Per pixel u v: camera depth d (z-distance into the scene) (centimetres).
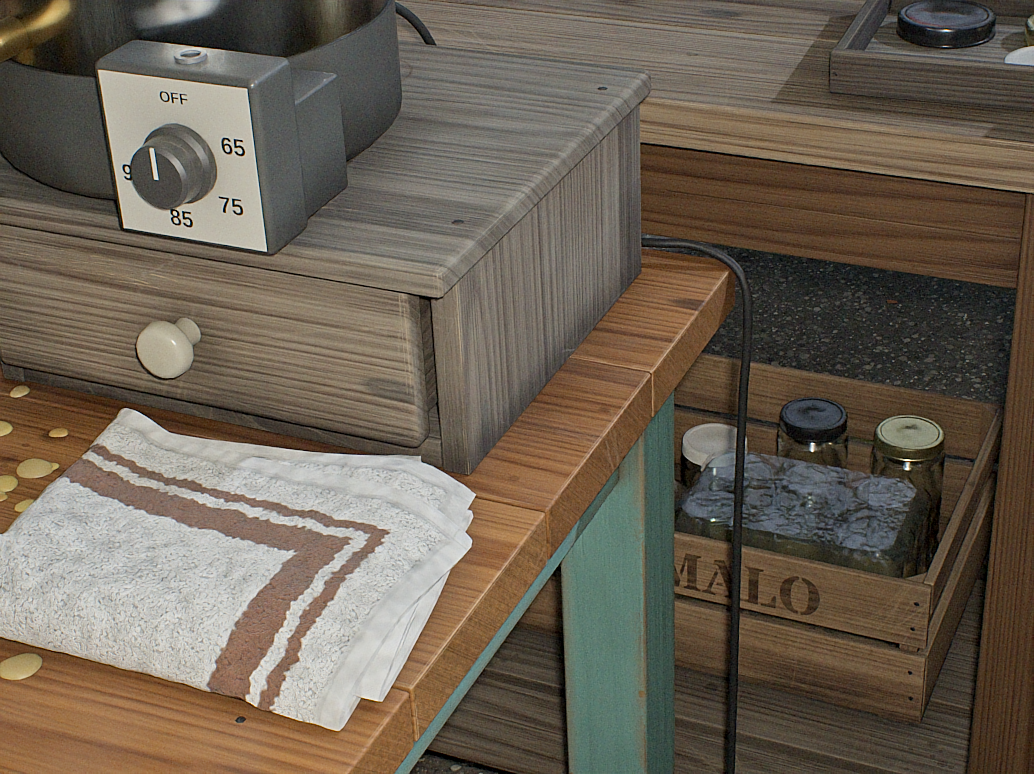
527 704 166.5
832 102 117.4
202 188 85.1
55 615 82.9
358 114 95.3
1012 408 122.4
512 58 111.0
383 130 98.0
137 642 81.6
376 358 92.3
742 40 128.0
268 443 99.8
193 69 83.6
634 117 109.4
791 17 131.7
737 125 117.7
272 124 84.0
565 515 95.6
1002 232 118.4
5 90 93.6
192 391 98.7
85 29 88.5
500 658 172.3
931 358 261.8
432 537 87.2
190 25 88.2
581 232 104.7
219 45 89.0
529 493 94.5
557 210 100.8
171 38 88.4
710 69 123.4
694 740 161.3
